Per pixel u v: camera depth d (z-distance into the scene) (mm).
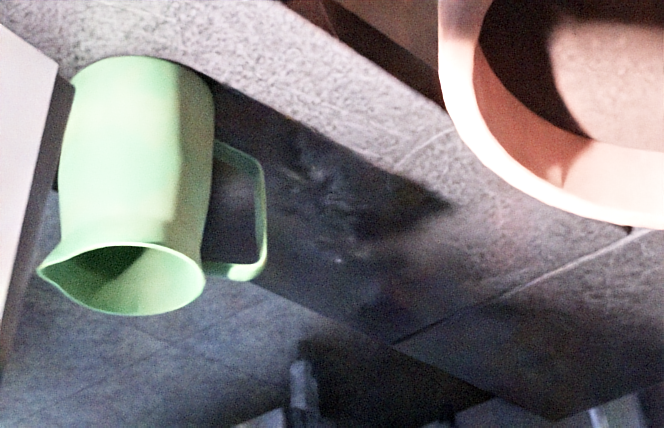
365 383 2698
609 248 1381
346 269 1396
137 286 1101
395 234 1340
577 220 1328
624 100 1075
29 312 2399
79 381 2650
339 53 1094
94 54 1084
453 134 1196
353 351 2573
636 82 1054
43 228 2158
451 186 1269
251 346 2541
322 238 1342
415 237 1346
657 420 2511
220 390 2705
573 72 1043
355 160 1226
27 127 77
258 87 1129
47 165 78
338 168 1237
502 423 2738
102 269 1100
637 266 1412
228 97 1140
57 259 1014
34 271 2274
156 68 1080
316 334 2507
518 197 1289
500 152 1029
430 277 1417
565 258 1392
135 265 1114
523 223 1330
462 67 938
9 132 75
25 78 80
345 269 1396
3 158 73
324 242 1348
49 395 2702
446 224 1327
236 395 2728
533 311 1491
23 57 82
